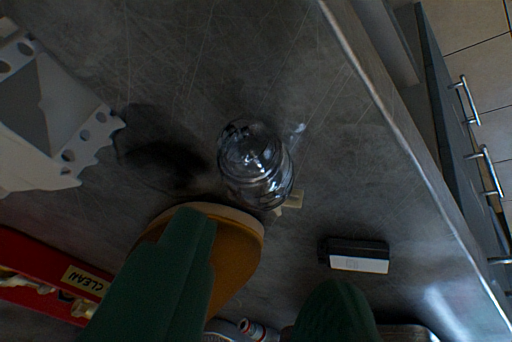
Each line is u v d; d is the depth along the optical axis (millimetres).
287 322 455
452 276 280
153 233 251
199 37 151
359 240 260
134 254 60
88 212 302
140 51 162
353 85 156
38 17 157
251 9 137
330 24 136
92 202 287
